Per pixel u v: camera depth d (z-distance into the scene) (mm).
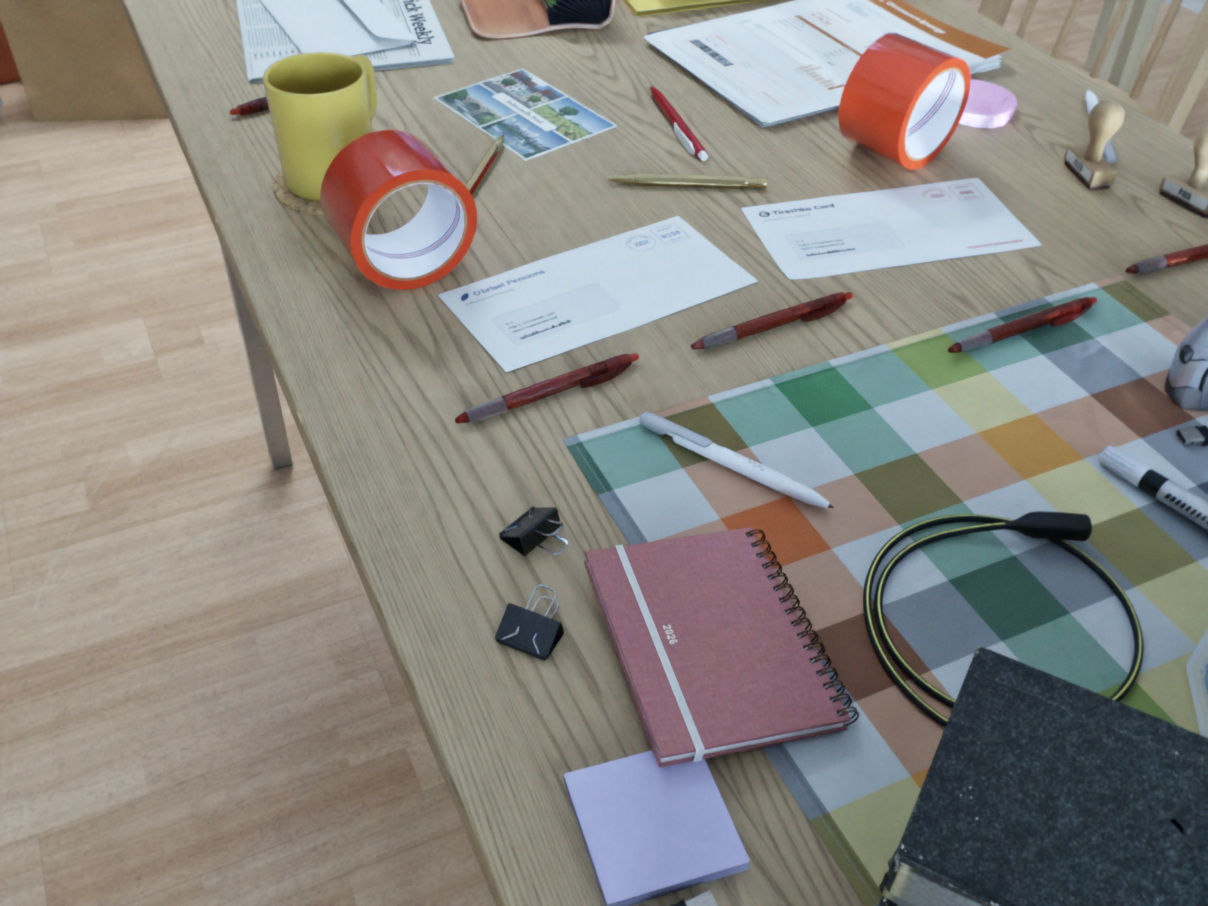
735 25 1235
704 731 587
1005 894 434
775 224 965
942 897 438
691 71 1155
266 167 1017
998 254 942
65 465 1799
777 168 1035
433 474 743
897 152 1002
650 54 1199
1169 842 451
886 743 605
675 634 632
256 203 974
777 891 546
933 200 999
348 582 1641
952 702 619
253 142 1048
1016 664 511
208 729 1462
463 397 799
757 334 858
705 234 954
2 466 1795
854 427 784
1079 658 648
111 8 2437
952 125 1041
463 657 640
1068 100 1144
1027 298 899
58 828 1360
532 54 1192
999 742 482
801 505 729
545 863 553
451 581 679
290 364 821
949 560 699
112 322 2064
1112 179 1013
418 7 1258
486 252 928
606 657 642
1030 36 3036
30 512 1726
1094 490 745
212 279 2166
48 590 1619
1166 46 3010
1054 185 1024
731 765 594
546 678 631
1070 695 500
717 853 550
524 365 824
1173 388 801
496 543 701
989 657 513
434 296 883
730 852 551
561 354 836
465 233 881
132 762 1426
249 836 1358
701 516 721
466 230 880
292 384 805
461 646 645
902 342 853
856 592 679
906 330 865
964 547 707
